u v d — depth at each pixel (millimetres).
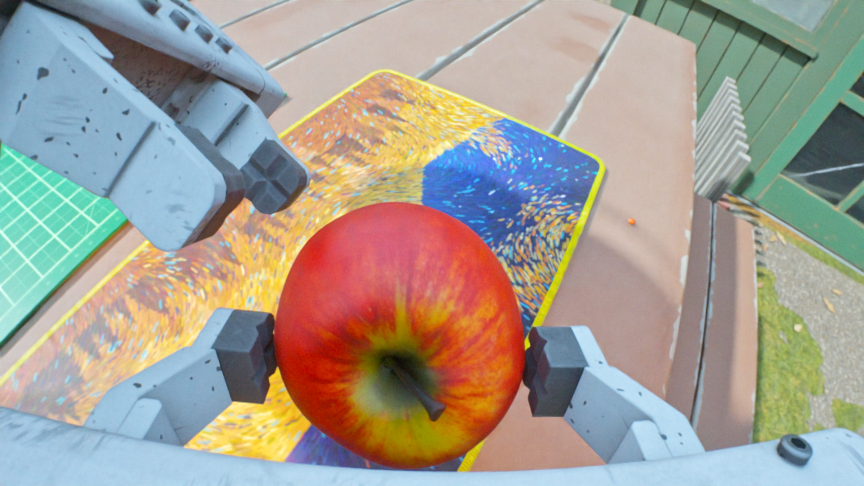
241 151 124
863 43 938
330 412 83
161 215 63
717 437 490
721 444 483
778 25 1082
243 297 215
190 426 77
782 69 1176
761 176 1470
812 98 1156
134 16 67
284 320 84
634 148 361
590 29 559
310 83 362
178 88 109
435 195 279
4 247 207
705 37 1275
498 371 83
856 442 53
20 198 234
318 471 51
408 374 84
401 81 369
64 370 171
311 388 83
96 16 58
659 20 1328
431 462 85
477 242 93
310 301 79
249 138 123
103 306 197
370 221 87
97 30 67
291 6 489
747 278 690
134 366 180
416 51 424
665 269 271
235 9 475
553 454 187
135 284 209
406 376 80
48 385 164
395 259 80
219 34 147
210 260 226
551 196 293
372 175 284
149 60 89
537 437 192
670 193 326
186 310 205
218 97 119
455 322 79
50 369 169
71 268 207
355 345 79
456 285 80
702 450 63
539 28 523
